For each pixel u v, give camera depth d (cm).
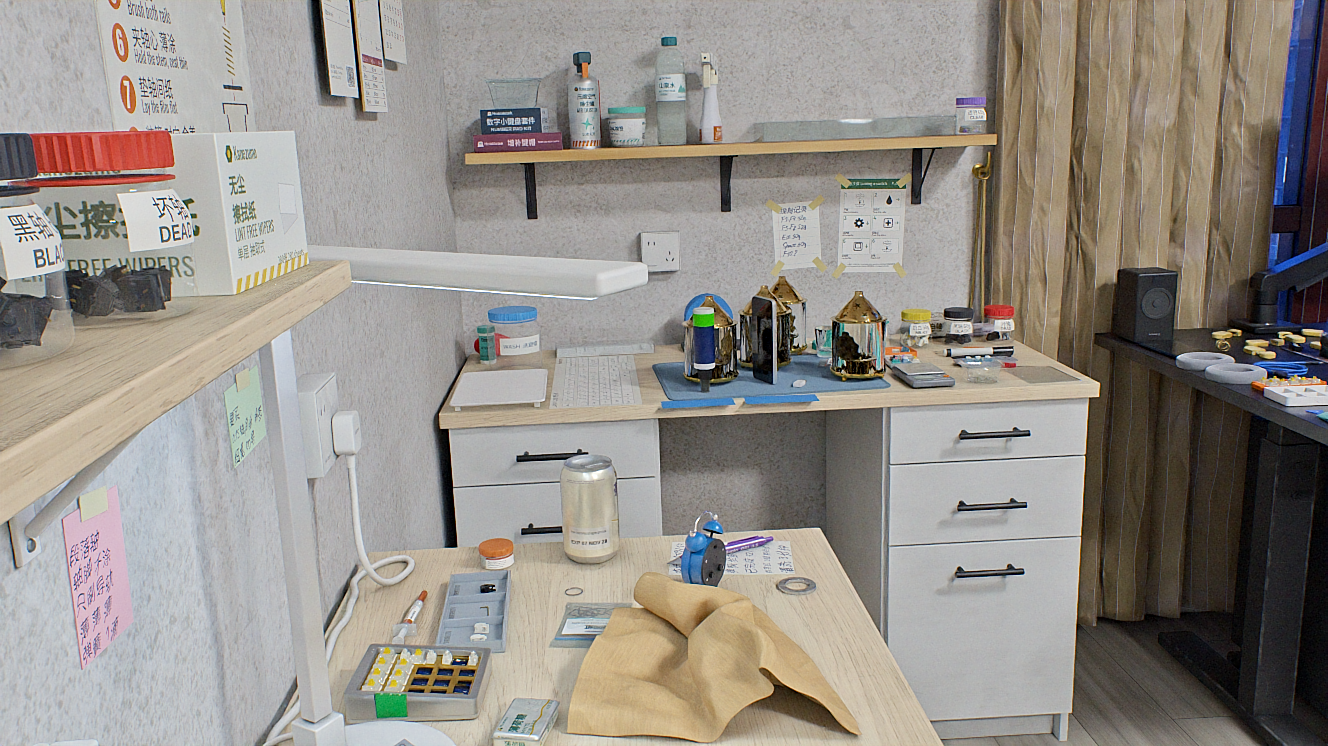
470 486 197.8
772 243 245.6
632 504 199.8
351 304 135.5
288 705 96.9
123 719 68.3
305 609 82.0
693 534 112.5
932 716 213.4
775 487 258.8
